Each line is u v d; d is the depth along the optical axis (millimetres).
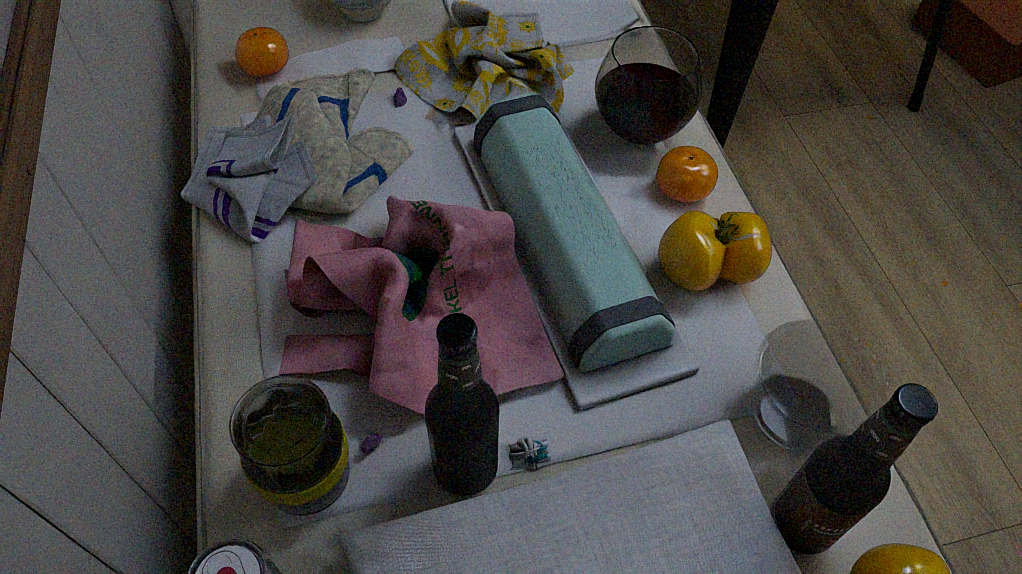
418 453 731
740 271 808
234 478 716
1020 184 1884
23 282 567
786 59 2137
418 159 950
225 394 767
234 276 848
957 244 1771
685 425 753
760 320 828
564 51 1077
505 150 878
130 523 687
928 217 1816
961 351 1606
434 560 611
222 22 1101
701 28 2208
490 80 993
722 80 1601
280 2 1129
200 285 849
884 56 2155
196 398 779
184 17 1364
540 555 609
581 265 774
